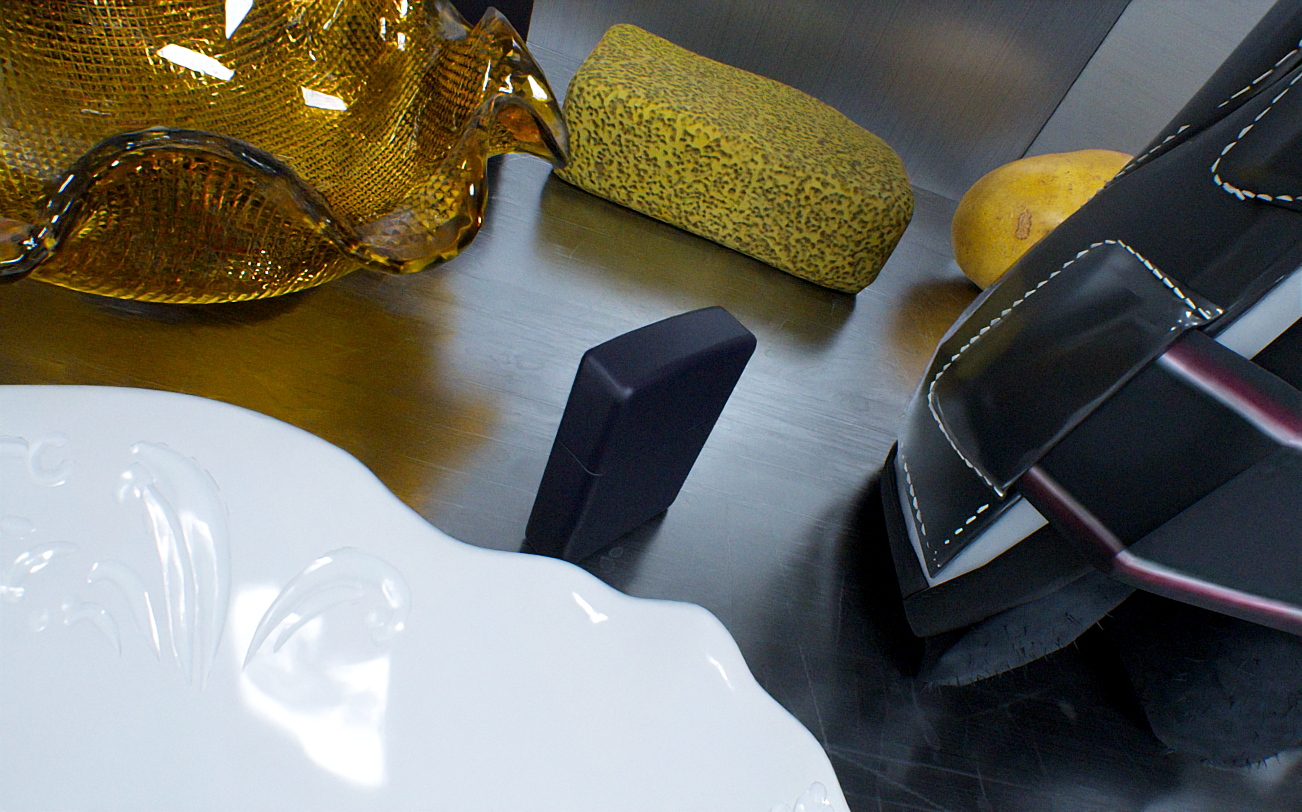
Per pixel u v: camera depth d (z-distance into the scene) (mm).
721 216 268
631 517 158
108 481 97
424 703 99
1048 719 167
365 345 180
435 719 99
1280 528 103
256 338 170
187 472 99
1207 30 325
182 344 162
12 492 93
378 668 100
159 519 98
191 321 168
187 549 98
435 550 103
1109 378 118
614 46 276
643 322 227
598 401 120
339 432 159
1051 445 126
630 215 274
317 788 96
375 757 97
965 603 144
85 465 96
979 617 141
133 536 97
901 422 186
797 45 367
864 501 200
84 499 95
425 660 100
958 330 171
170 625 97
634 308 231
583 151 261
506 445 172
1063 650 184
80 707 93
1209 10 323
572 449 130
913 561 160
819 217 261
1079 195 288
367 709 99
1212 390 106
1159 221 124
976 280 316
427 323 194
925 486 160
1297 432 95
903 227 264
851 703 152
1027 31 356
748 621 159
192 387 155
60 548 94
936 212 390
